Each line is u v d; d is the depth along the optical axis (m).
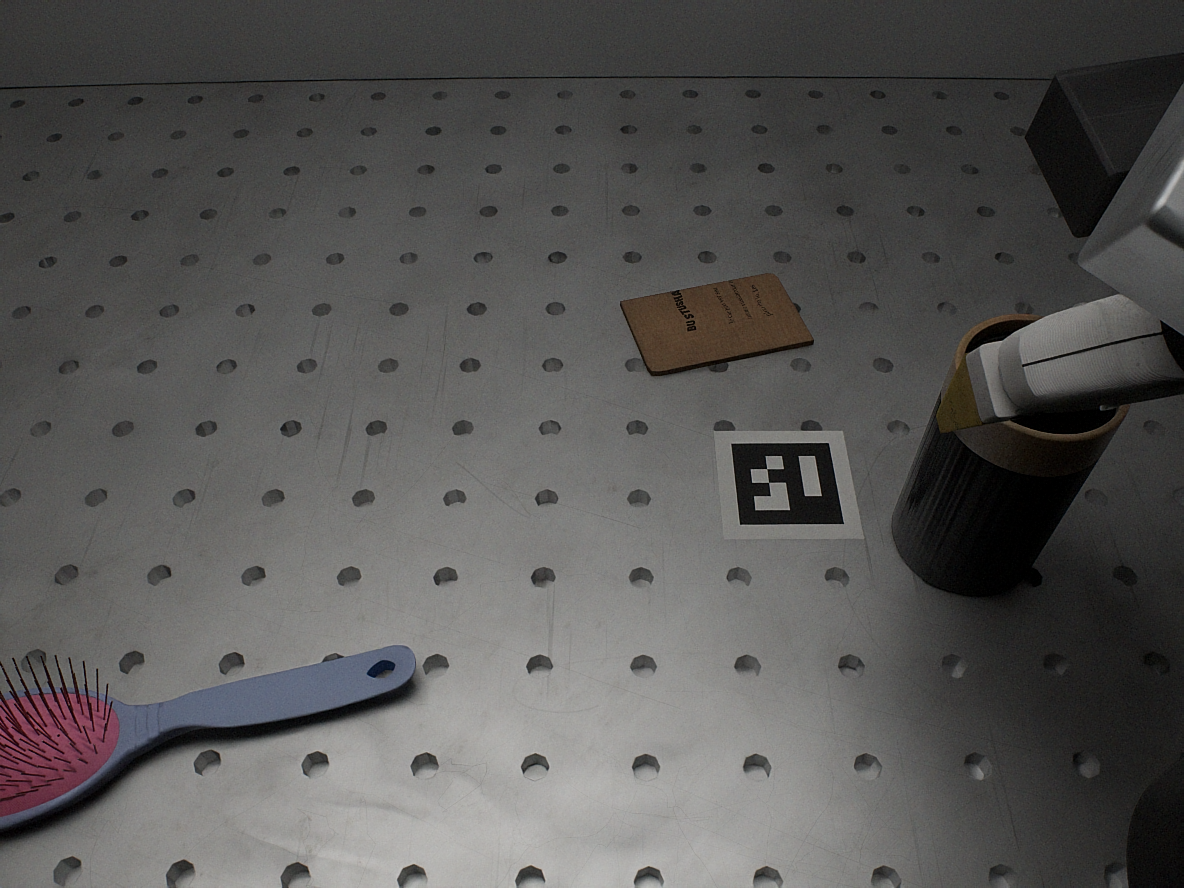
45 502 0.543
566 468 0.554
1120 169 0.295
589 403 0.584
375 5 0.760
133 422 0.579
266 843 0.426
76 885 0.415
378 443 0.567
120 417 0.582
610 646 0.485
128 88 0.809
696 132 0.768
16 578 0.512
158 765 0.449
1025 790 0.437
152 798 0.439
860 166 0.728
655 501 0.539
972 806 0.433
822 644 0.484
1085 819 0.428
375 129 0.767
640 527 0.529
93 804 0.437
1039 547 0.474
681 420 0.575
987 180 0.717
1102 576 0.506
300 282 0.654
